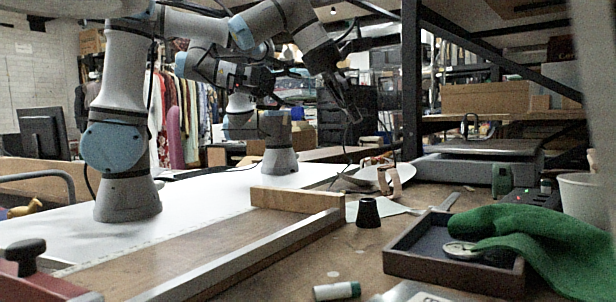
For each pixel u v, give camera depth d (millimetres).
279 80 4831
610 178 141
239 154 4530
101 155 639
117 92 660
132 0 388
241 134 1253
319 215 599
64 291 333
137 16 649
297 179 1130
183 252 518
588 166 1653
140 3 399
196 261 484
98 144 637
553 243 489
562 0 916
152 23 690
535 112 1275
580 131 2952
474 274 404
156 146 5085
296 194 685
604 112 140
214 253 508
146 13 666
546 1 932
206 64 928
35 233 711
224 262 429
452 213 598
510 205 512
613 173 140
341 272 463
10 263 407
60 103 7205
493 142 1039
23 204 2128
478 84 1515
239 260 447
